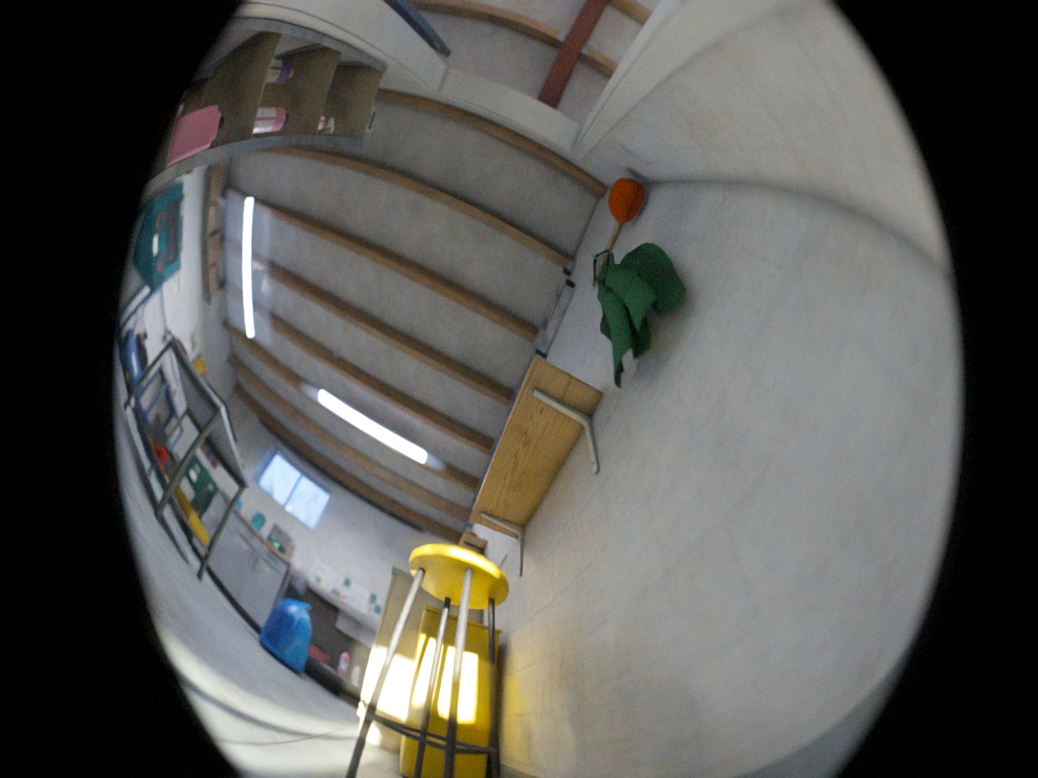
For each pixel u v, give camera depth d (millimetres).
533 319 2392
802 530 197
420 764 354
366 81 789
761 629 196
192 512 508
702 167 534
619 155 933
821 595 136
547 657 631
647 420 611
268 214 1608
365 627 1975
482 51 1351
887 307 105
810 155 175
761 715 127
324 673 1611
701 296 527
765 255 353
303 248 1986
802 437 234
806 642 127
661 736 235
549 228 2038
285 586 1625
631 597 454
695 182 636
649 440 581
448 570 625
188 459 503
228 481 1962
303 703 493
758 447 306
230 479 2006
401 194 1876
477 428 2955
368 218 1942
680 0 129
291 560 2182
